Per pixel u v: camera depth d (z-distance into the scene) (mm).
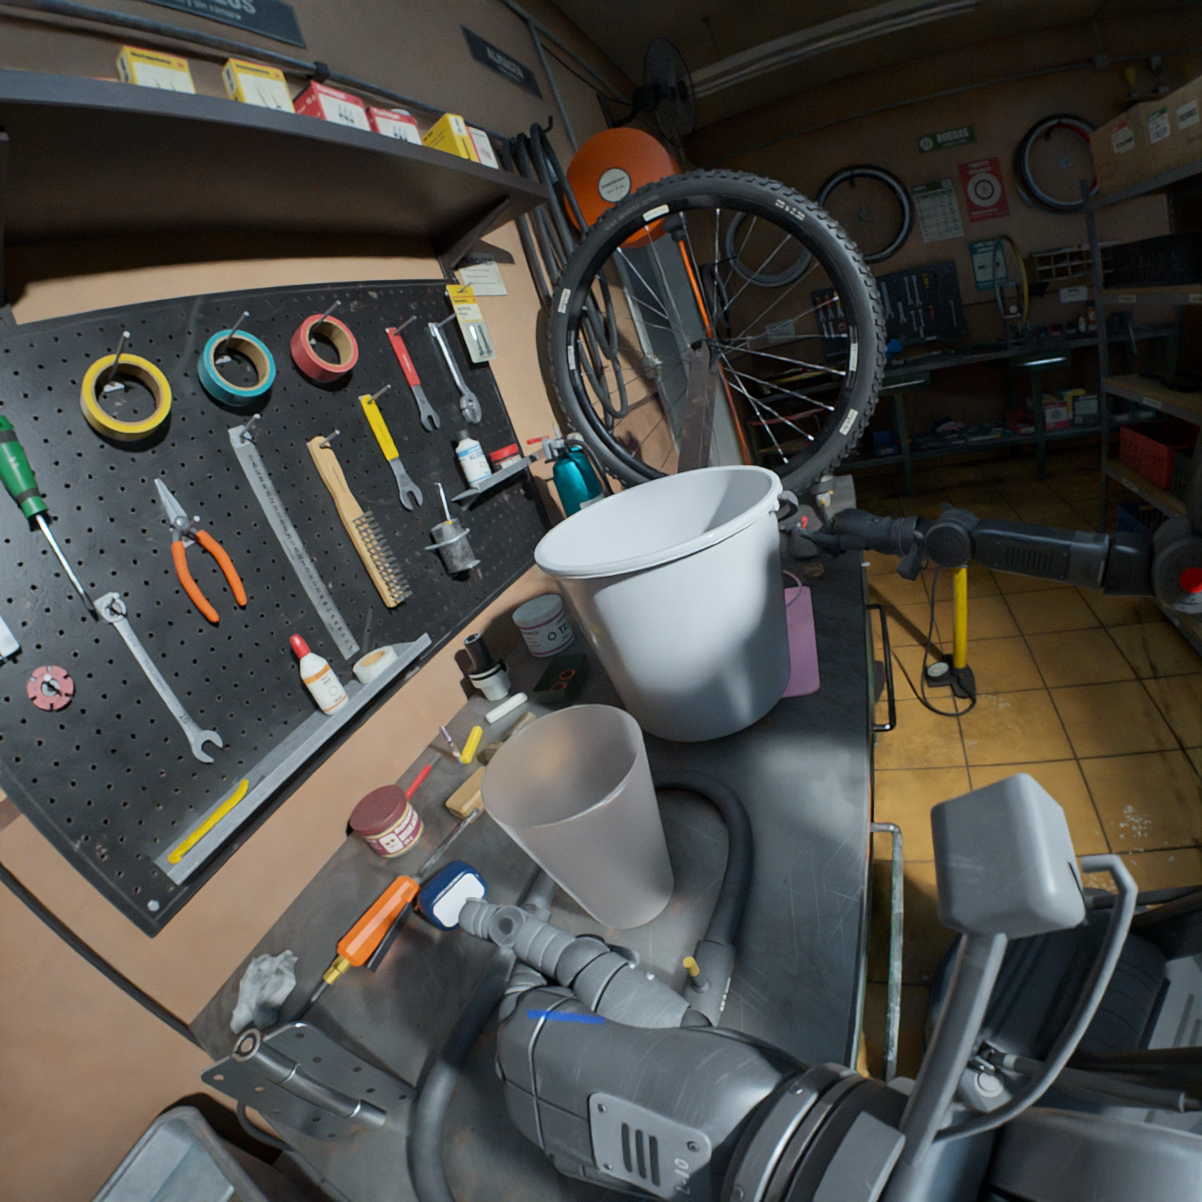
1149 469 1469
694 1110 105
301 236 605
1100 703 1312
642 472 1171
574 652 871
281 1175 339
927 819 1261
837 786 451
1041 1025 572
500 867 493
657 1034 129
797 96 2655
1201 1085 281
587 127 1563
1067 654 1549
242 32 461
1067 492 2579
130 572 410
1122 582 462
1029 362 2568
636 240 1244
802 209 765
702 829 463
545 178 1017
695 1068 114
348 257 684
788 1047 268
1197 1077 284
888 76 2376
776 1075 110
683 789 518
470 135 717
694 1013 141
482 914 188
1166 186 1045
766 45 1676
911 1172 73
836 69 2366
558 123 1358
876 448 3477
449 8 879
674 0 1545
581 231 1171
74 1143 245
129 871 368
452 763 688
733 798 457
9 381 299
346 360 631
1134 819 966
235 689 505
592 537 666
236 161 375
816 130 2747
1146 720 1176
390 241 761
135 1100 309
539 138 1026
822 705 557
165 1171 273
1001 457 3409
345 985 396
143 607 421
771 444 3514
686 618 477
